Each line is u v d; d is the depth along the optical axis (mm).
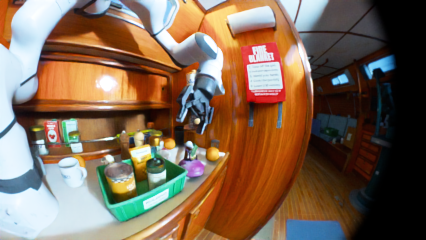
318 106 933
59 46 240
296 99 223
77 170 208
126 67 516
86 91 395
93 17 209
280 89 260
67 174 173
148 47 484
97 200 168
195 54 311
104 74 455
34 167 76
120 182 178
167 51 375
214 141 522
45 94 249
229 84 480
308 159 576
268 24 231
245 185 355
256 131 370
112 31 338
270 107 325
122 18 320
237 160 423
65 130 414
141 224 126
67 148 392
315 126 796
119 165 235
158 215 159
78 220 79
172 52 369
